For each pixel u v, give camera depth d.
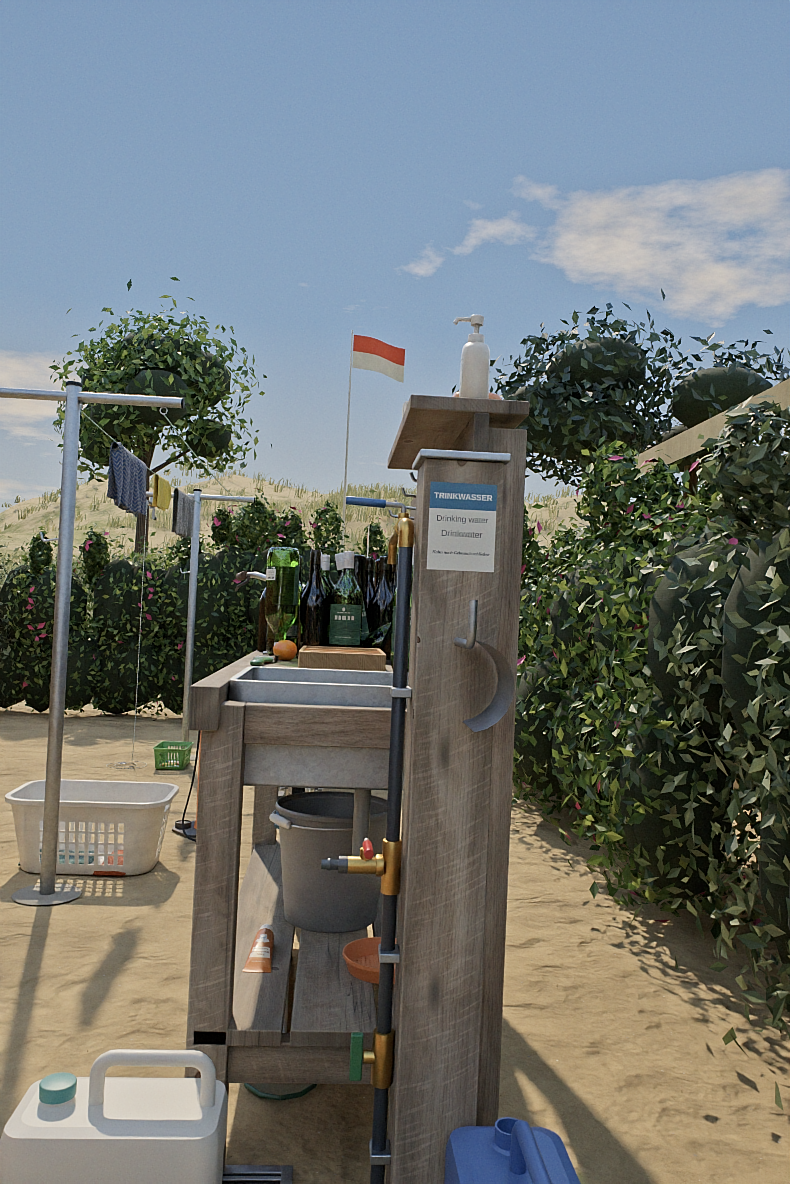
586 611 3.603
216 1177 1.251
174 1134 1.235
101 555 7.279
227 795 1.527
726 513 2.183
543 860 3.671
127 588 7.287
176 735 6.643
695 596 2.690
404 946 1.314
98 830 3.180
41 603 7.240
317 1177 1.566
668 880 2.835
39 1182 1.210
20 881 3.112
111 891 3.046
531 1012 2.254
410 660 1.413
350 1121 1.749
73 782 3.506
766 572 2.304
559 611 3.848
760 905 3.212
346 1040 1.533
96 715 7.537
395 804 1.365
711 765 2.286
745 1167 1.647
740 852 2.155
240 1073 1.535
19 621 7.325
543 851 3.814
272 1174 1.560
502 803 1.558
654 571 3.189
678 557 2.830
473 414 1.565
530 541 4.363
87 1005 2.185
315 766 1.612
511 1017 2.223
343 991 1.693
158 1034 2.056
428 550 1.326
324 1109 1.784
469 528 1.330
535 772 4.288
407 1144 1.308
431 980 1.315
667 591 2.791
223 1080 1.518
